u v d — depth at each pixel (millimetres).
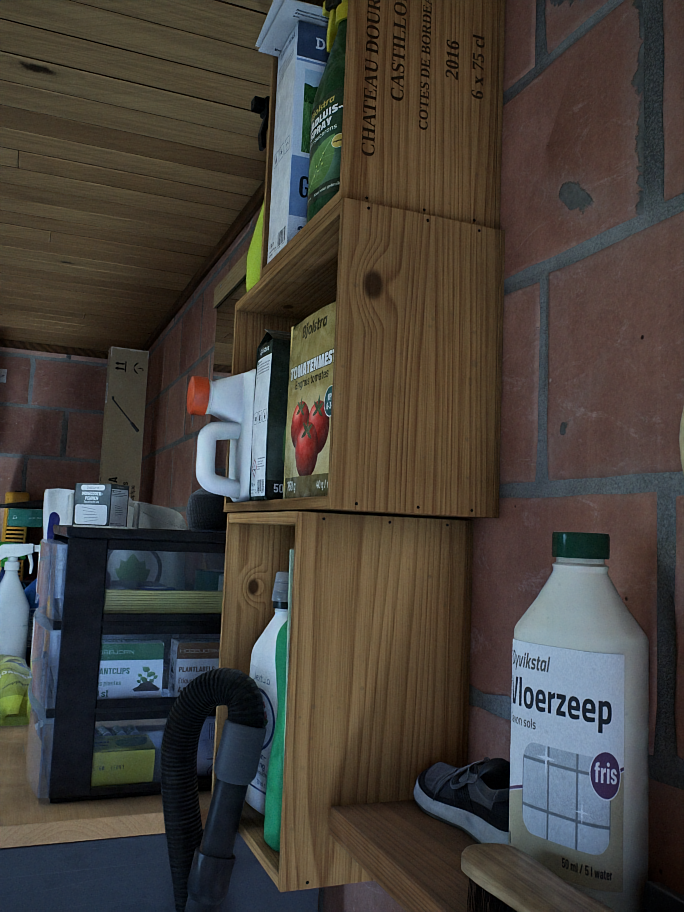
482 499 758
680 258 575
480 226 781
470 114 799
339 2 863
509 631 735
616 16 660
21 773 1072
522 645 570
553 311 710
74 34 1173
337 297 723
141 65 1245
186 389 2330
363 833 644
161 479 2607
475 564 797
